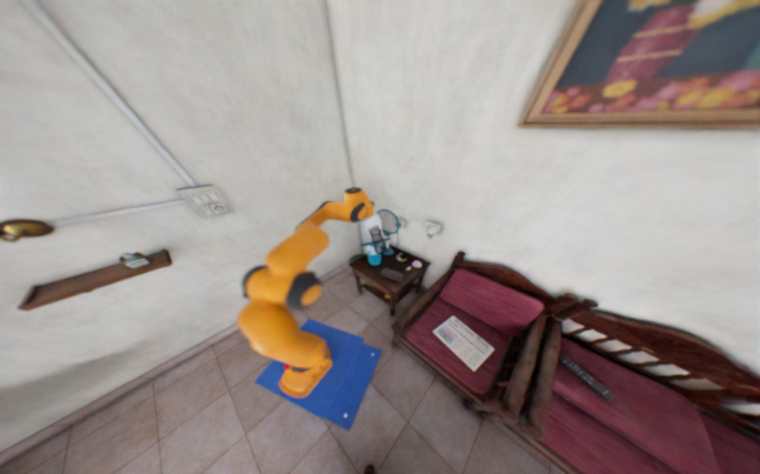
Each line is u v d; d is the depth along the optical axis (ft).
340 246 5.788
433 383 3.679
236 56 2.258
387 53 2.463
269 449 2.907
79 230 2.132
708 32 1.184
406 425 3.154
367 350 4.186
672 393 2.429
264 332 1.388
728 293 1.826
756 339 1.892
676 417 2.221
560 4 1.477
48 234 2.003
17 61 1.479
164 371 3.813
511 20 1.672
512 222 2.753
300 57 2.683
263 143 2.927
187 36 1.951
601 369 2.666
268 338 1.446
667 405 2.320
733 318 1.906
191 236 2.919
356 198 2.148
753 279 1.681
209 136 2.463
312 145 3.487
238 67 2.317
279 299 1.388
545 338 2.817
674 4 1.196
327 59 2.926
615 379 2.561
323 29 2.696
